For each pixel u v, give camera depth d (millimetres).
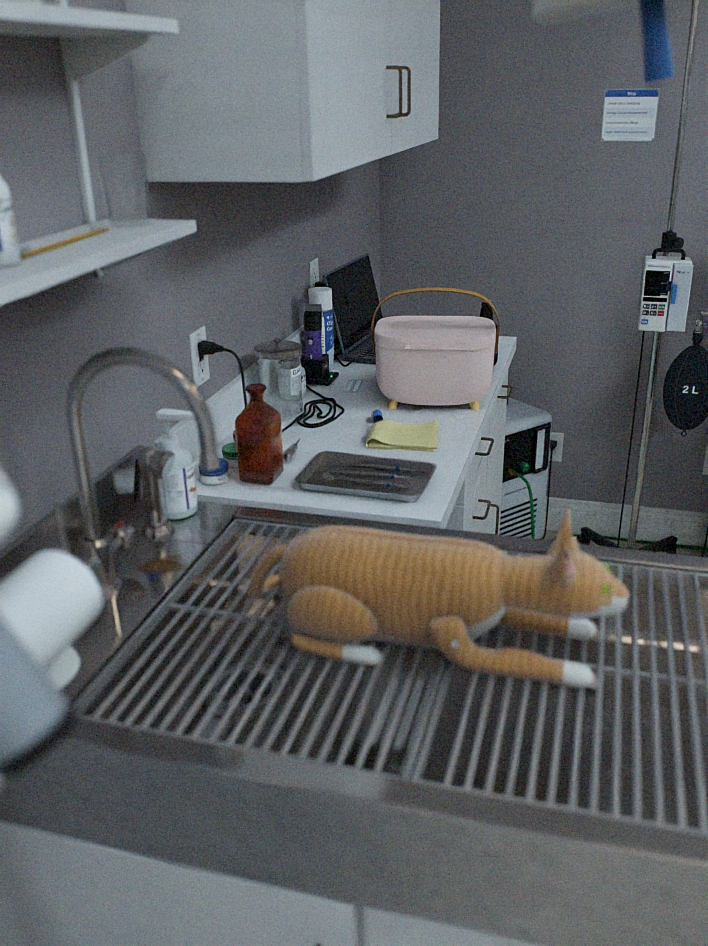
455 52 2768
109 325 1440
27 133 1188
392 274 3125
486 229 2970
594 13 1087
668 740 1184
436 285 3097
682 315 2458
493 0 2677
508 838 876
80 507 1380
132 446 1552
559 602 1052
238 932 1063
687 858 829
